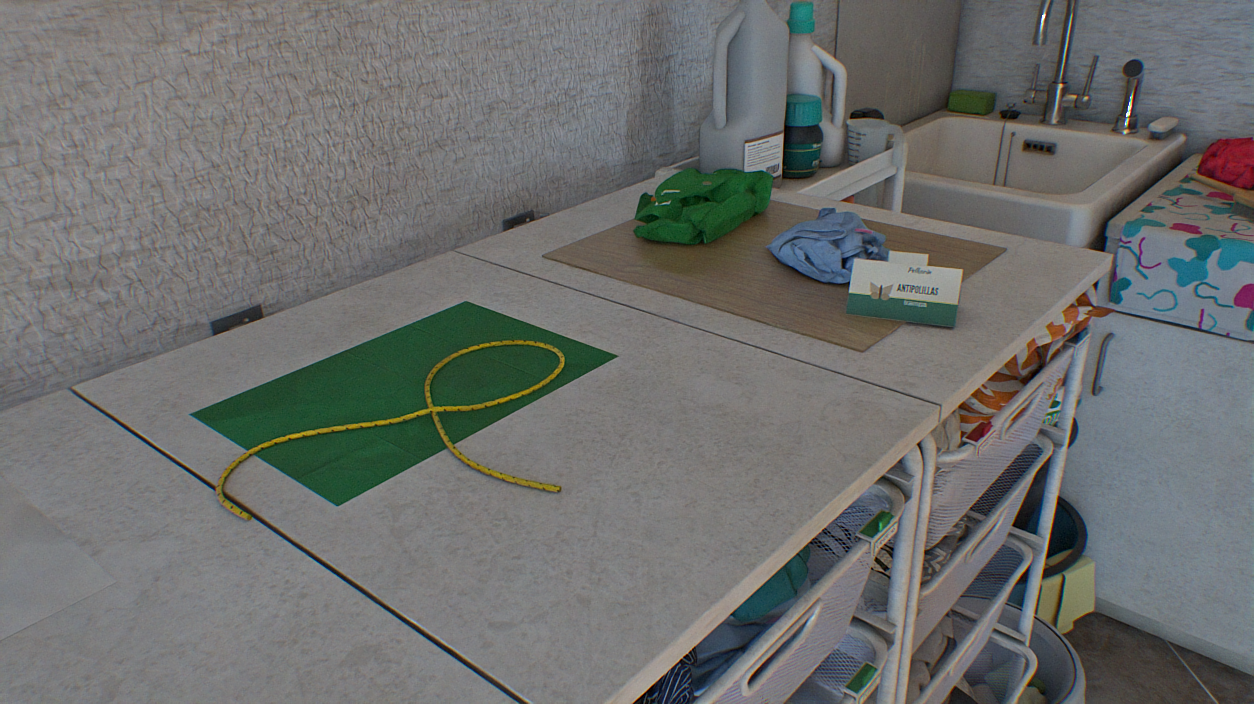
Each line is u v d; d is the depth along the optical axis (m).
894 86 2.131
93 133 0.923
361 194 1.166
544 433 0.756
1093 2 2.100
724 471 0.701
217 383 0.849
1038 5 2.173
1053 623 1.734
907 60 2.144
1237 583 1.786
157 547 0.640
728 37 1.345
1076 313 0.996
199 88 0.987
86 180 0.930
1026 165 2.194
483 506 0.671
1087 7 2.111
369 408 0.800
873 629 0.875
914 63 2.174
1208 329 1.635
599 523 0.649
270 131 1.057
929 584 0.928
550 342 0.904
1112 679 1.892
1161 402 1.759
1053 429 1.156
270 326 0.955
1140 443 1.810
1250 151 1.836
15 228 0.895
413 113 1.192
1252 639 1.805
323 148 1.111
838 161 1.567
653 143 1.559
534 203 1.391
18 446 0.762
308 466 0.723
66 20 0.882
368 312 0.980
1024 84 2.252
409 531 0.647
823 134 1.542
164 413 0.803
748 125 1.381
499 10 1.250
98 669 0.542
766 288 1.000
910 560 0.838
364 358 0.885
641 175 1.558
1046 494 1.202
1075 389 1.132
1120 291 1.718
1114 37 2.098
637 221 1.206
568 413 0.784
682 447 0.732
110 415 0.807
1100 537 1.929
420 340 0.916
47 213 0.912
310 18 1.057
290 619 0.573
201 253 1.035
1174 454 1.776
